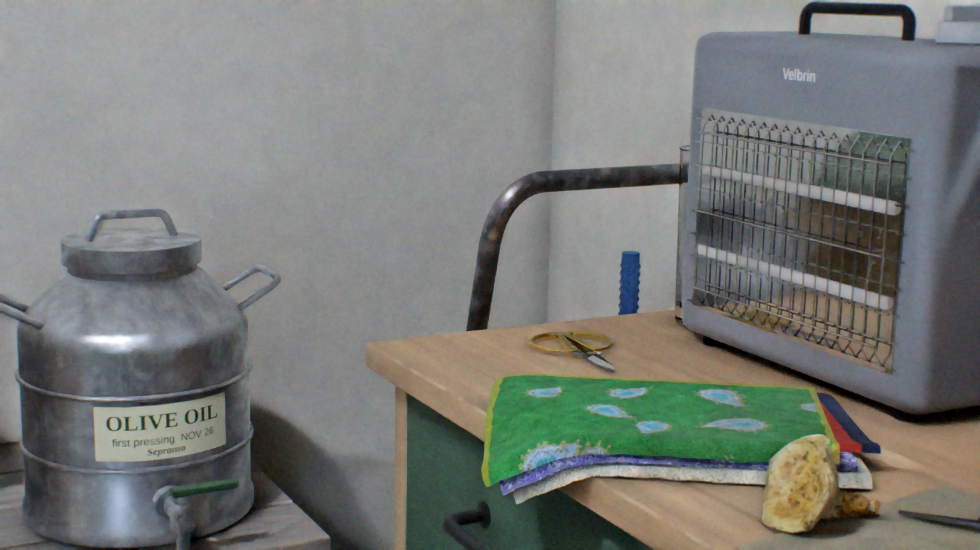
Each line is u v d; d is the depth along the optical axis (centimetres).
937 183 99.2
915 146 100.0
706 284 123.3
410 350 122.8
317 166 189.7
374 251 196.0
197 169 182.4
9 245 173.7
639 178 142.0
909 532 82.5
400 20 191.1
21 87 170.8
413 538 124.5
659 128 180.9
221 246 185.9
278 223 188.8
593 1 192.5
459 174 199.6
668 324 133.7
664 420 95.8
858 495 84.6
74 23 172.1
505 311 207.4
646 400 100.3
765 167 114.8
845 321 107.8
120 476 143.2
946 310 101.5
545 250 208.5
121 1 174.1
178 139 180.6
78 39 172.7
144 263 144.1
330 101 188.8
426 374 115.4
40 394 144.1
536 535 104.0
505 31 198.5
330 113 189.1
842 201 106.2
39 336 143.1
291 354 193.3
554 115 204.2
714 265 122.0
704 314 124.0
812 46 109.2
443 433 117.1
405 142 194.9
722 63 118.9
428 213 198.6
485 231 137.2
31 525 148.8
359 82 190.1
